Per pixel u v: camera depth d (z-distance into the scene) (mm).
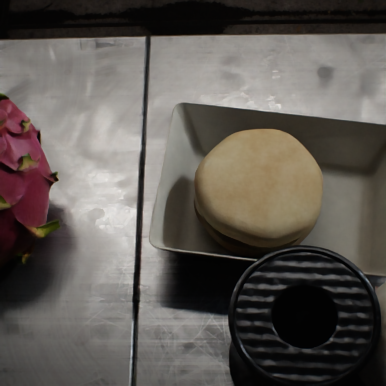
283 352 516
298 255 543
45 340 613
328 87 698
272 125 648
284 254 544
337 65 707
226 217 592
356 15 1878
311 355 514
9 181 588
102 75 713
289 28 1869
